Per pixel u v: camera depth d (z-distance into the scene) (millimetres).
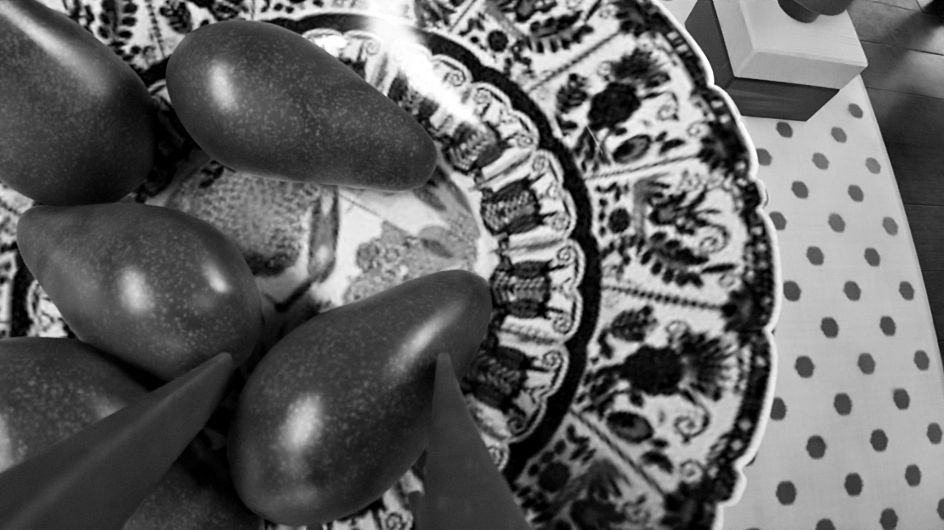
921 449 223
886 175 271
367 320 159
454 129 241
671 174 196
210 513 148
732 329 166
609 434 175
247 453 137
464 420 113
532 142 230
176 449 124
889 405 229
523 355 207
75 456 91
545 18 220
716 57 257
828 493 215
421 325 164
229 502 155
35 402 123
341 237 224
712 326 171
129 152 183
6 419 118
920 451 223
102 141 170
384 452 144
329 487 137
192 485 147
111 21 210
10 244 191
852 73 233
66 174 167
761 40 224
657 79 200
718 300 173
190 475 147
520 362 206
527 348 208
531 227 225
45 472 84
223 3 227
